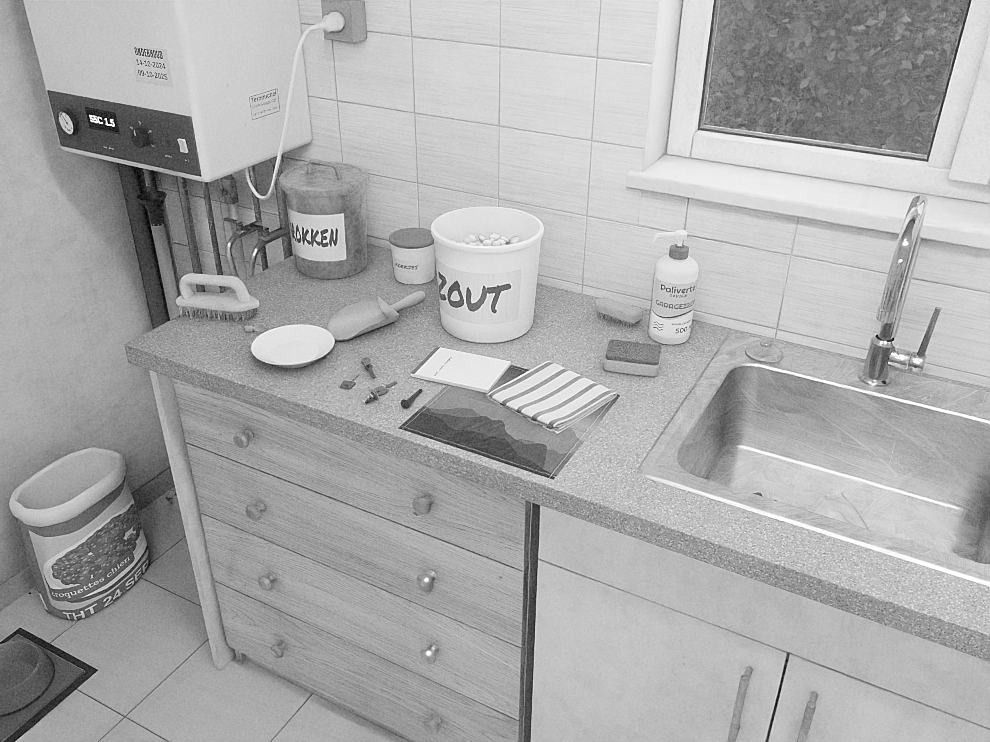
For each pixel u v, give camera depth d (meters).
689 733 1.445
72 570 2.189
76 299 2.270
